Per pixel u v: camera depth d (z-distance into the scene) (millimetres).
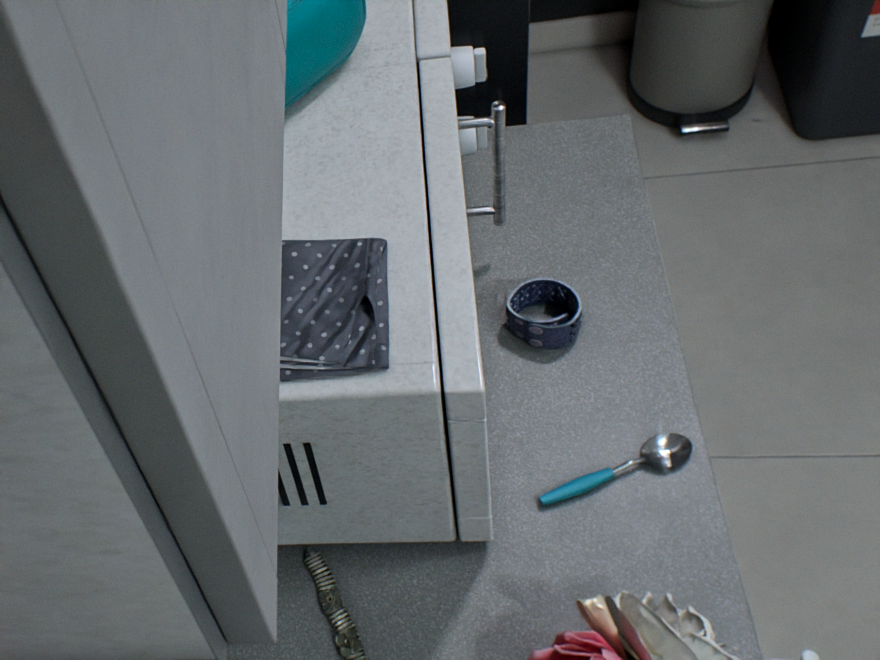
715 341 2152
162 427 384
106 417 378
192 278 415
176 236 394
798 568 1902
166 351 366
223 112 506
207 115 468
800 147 2364
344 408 901
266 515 533
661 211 2338
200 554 460
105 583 460
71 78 291
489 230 1284
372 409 900
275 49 703
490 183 1322
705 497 1068
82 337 345
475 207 1205
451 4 1310
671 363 1150
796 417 2043
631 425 1120
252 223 562
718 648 922
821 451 2002
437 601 1057
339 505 1029
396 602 1064
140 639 504
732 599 1015
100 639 506
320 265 953
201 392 413
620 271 1221
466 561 1073
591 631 942
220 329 459
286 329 923
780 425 2040
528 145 1343
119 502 404
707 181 2359
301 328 921
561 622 1028
